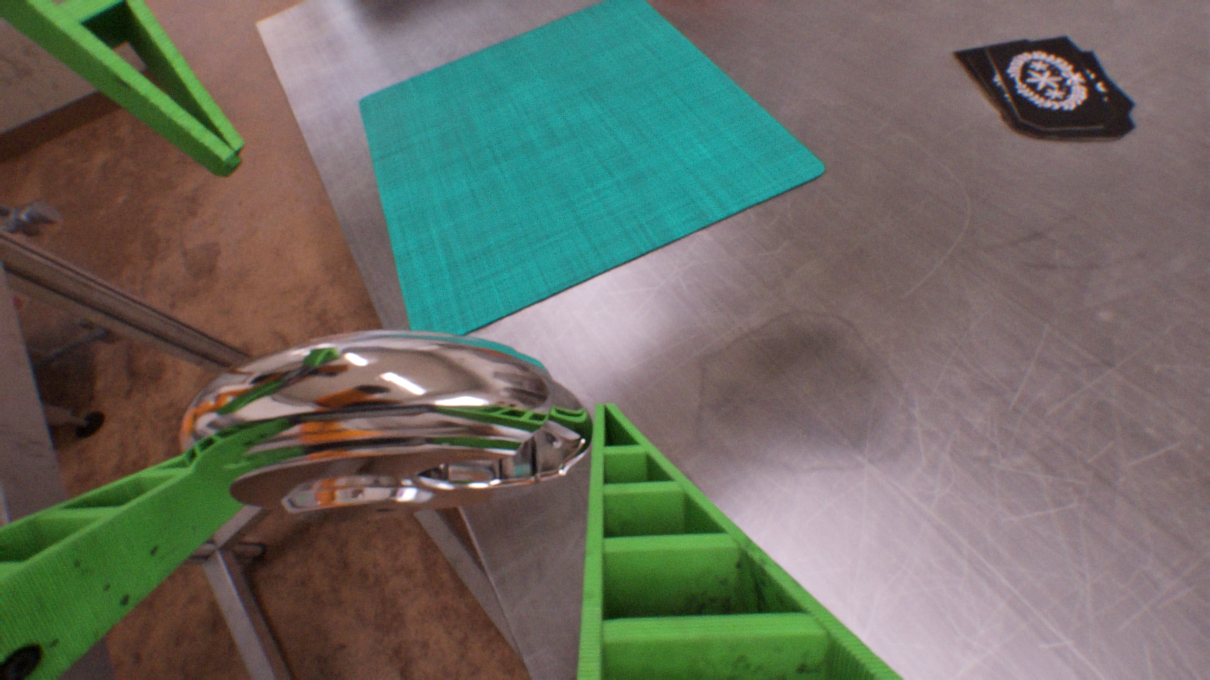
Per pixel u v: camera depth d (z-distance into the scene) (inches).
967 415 7.97
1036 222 9.62
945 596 6.78
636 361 9.47
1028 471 7.41
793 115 12.38
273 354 2.29
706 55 14.33
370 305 52.30
